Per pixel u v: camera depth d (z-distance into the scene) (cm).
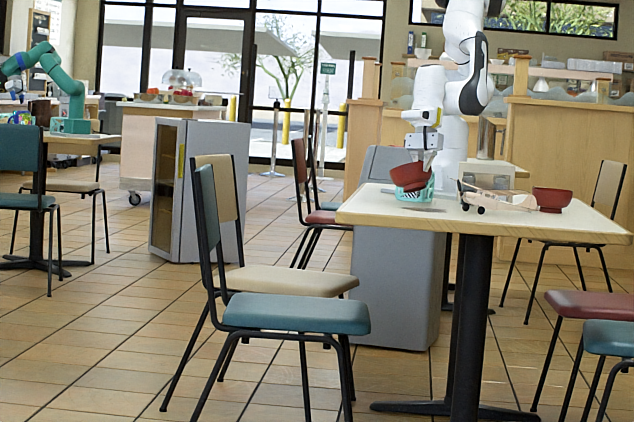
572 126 830.9
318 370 461.0
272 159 1560.5
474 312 324.7
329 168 1626.2
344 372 317.1
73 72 1636.8
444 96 340.9
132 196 1049.8
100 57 1642.2
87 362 445.5
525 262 838.7
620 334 326.1
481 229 302.5
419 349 503.8
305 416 370.5
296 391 425.4
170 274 675.8
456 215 317.1
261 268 408.9
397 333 505.7
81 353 459.8
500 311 625.1
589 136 830.4
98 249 757.3
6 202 581.5
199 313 563.1
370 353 499.2
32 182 691.7
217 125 717.4
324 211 632.6
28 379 412.3
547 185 835.7
